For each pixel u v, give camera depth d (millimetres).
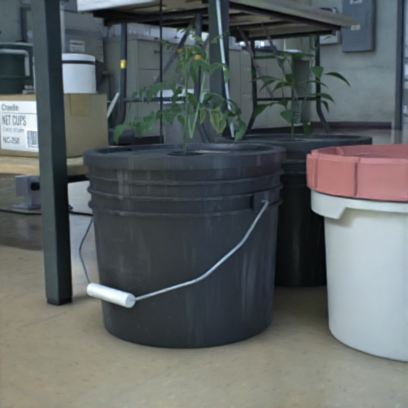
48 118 1089
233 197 896
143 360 887
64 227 1129
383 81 8264
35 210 2199
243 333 952
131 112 5213
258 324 975
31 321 1056
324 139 1366
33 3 1077
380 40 8224
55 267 1124
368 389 786
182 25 2883
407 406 741
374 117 8389
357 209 870
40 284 1276
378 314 872
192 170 878
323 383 805
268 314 1003
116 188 915
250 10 2392
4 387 808
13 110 1367
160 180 882
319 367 854
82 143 1353
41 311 1107
